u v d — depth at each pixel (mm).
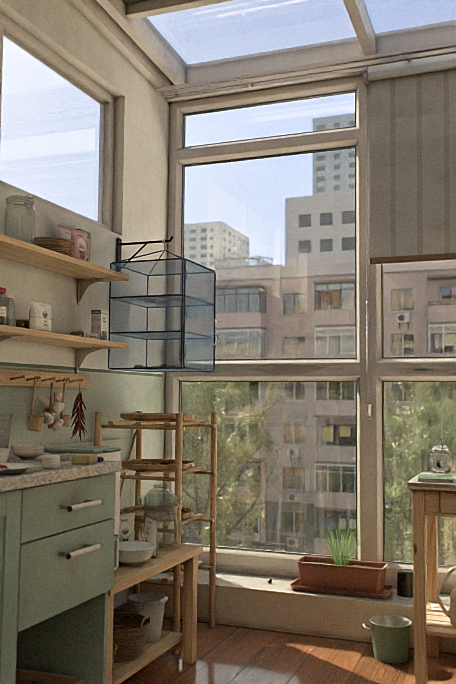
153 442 3982
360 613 3380
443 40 3666
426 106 3653
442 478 2853
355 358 3786
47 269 3080
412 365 3655
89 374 3405
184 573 3107
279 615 3511
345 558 3566
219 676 2938
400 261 3632
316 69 3763
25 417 2963
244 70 4031
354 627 3385
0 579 1901
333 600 3427
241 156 4078
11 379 2842
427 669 3042
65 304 3236
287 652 3224
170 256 4165
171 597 3710
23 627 1974
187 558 3000
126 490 3703
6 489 1895
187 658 3076
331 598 3430
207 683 2865
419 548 2840
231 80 3863
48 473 2062
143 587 3768
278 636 3439
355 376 3752
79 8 3360
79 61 3388
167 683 2862
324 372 3808
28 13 3034
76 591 2208
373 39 3725
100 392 3491
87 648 2406
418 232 3618
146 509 3642
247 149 4047
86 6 3348
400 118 3693
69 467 2208
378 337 3735
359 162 3821
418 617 2824
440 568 3561
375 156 3722
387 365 3698
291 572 3795
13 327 2575
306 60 3910
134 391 3797
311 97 3989
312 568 3539
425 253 3599
